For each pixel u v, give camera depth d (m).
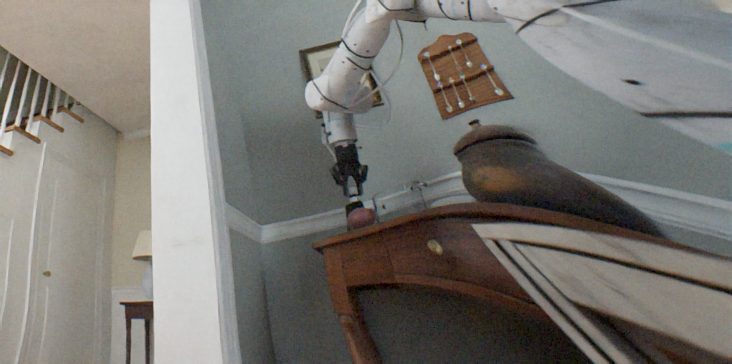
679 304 0.499
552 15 0.640
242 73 1.907
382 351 1.071
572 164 1.141
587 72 0.615
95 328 2.652
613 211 0.866
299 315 1.179
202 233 1.072
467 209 0.863
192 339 0.886
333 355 1.099
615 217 0.865
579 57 0.617
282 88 1.764
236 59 1.972
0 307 2.074
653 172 1.121
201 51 1.523
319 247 1.001
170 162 1.253
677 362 0.784
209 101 1.396
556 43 0.635
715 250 1.063
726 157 1.129
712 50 0.576
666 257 0.491
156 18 1.693
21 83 4.441
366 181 1.371
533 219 0.831
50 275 2.487
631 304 0.518
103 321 2.772
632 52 0.592
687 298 0.494
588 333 0.549
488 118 1.259
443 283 0.843
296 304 1.205
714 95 0.564
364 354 0.838
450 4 0.924
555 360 1.018
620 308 0.525
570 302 0.551
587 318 0.546
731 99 0.560
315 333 1.135
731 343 0.490
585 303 0.542
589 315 0.549
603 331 0.543
